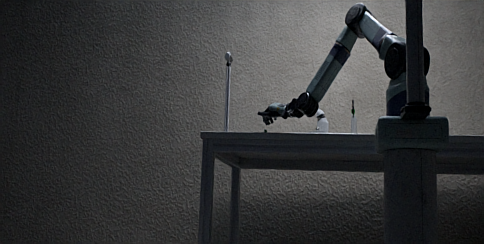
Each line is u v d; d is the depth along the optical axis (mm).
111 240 3140
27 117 3411
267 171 3002
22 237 3273
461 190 2757
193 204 3066
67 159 3296
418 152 1534
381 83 2943
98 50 3378
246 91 3111
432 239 1504
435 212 1531
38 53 3475
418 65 1466
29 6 3553
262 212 2968
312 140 2095
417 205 1508
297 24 3111
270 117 2125
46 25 3498
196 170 3097
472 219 2721
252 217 2976
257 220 2967
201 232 2112
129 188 3171
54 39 3466
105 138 3262
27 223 3282
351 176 2893
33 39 3502
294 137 2099
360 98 2955
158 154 3166
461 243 2714
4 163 3391
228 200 3023
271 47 3123
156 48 3289
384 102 2922
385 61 1711
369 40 1843
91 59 3379
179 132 3161
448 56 2887
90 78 3357
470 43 2873
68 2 3490
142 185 3156
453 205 2753
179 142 3150
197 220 3044
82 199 3227
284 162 2817
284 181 2971
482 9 2889
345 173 2903
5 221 3318
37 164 3337
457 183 2767
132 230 3121
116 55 3343
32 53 3485
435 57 2902
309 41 3077
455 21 2911
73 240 3194
